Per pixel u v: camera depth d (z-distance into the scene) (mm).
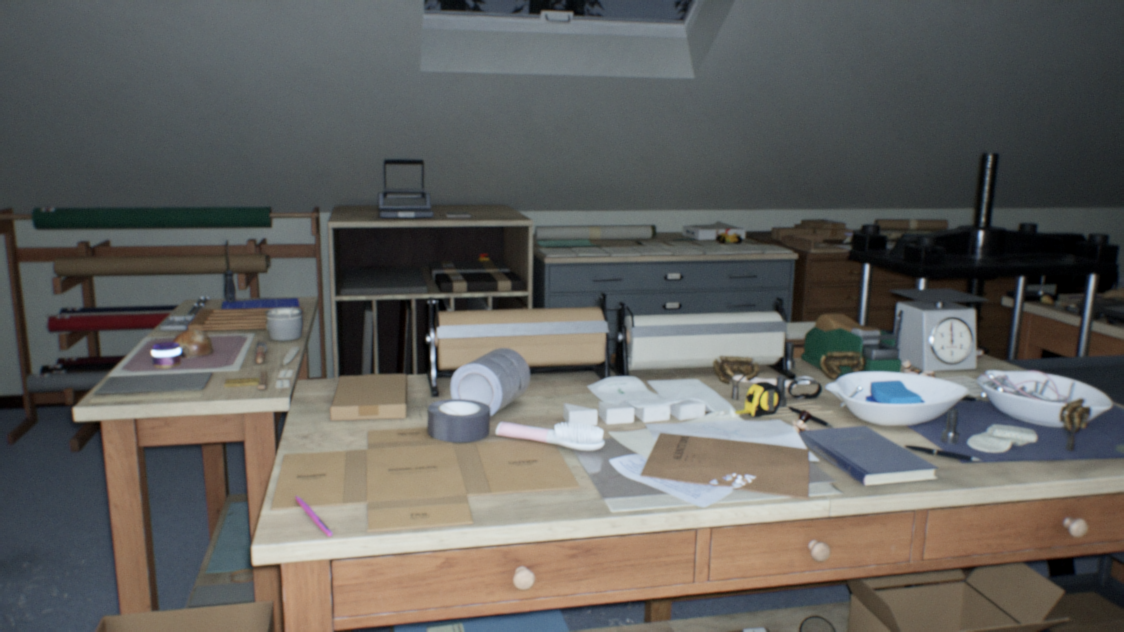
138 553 1971
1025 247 2785
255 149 4051
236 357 2242
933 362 2208
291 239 4663
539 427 1760
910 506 1470
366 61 3551
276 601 2062
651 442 1665
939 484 1505
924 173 4963
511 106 3945
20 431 4139
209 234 4572
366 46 3466
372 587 1346
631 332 2063
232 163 4139
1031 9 3684
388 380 1960
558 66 3779
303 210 4623
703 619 2295
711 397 1963
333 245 3871
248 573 2531
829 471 1555
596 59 3830
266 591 2052
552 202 4826
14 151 3872
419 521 1330
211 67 3486
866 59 3892
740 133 4361
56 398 4331
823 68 3922
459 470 1528
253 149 4049
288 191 4428
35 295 4461
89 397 1908
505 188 4628
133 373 2089
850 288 4376
